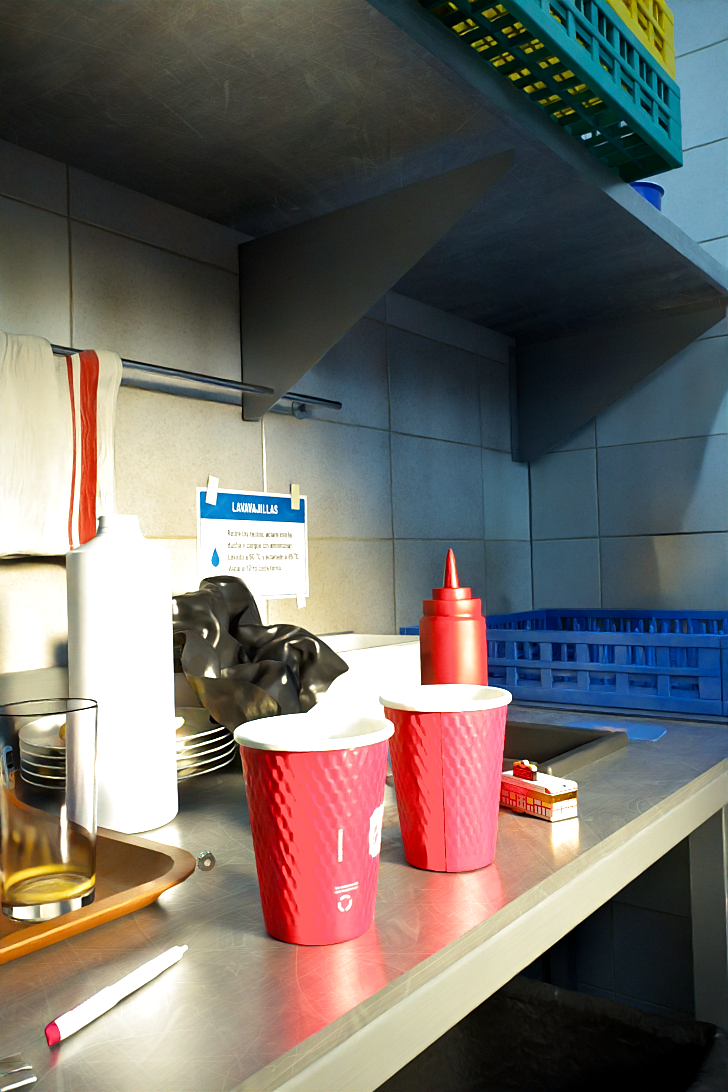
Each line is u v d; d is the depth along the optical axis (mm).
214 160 984
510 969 510
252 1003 404
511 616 1648
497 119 910
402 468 1484
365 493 1400
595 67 885
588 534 1767
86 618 668
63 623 963
